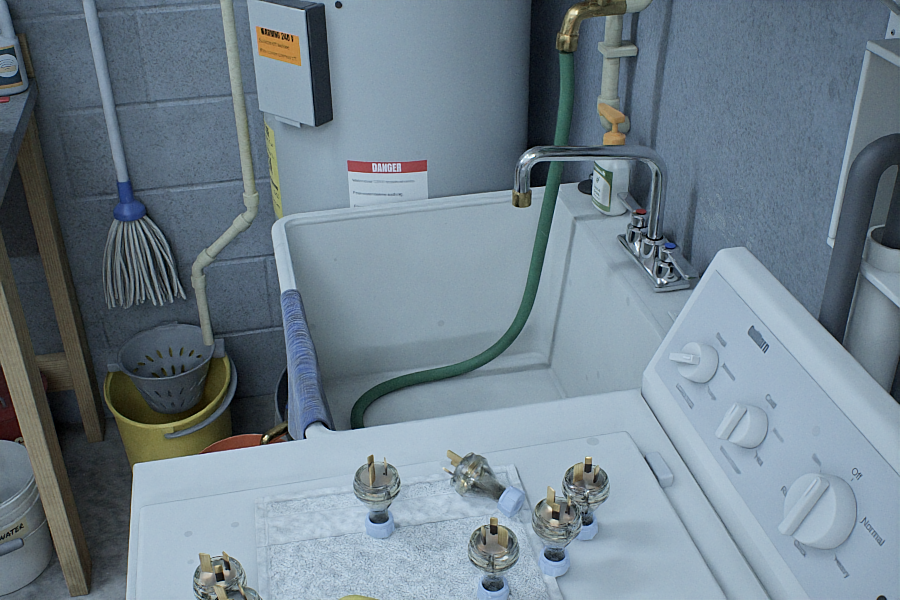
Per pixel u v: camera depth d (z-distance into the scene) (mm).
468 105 1771
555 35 1991
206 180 2343
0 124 1906
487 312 1818
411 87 1716
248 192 2058
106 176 2287
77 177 2274
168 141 2277
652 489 985
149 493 1023
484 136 1823
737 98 1303
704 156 1417
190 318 2517
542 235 1631
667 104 1516
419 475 1007
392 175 1796
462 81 1742
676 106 1486
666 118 1526
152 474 1047
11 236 2311
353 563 904
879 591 788
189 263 2441
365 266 1722
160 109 2236
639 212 1517
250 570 904
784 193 1218
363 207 1678
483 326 1830
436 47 1692
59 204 2296
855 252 921
